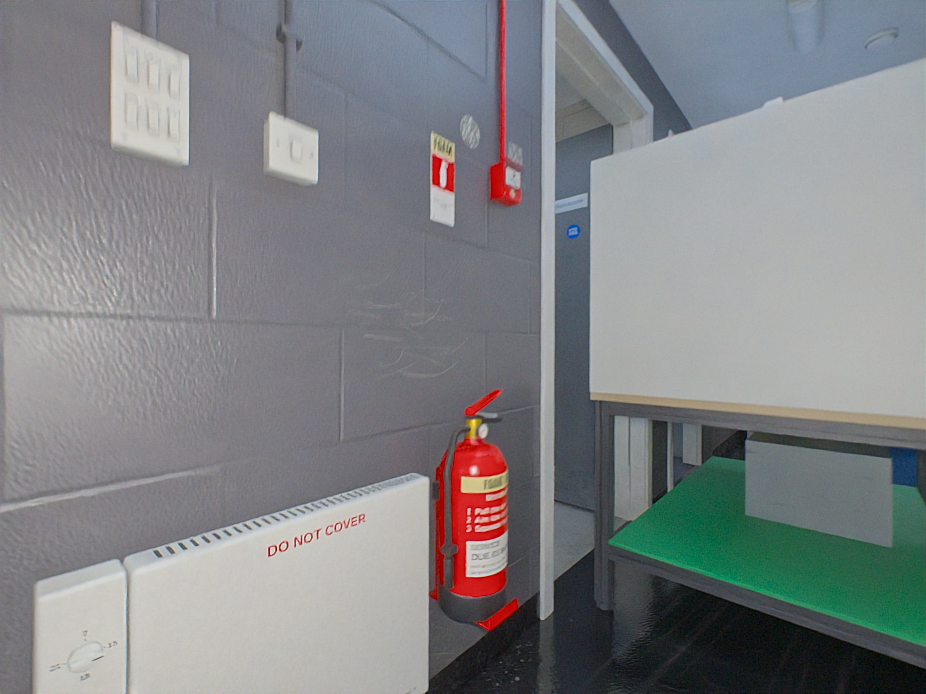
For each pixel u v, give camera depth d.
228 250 0.662
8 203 0.486
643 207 1.303
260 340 0.699
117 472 0.560
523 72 1.282
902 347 0.929
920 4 1.778
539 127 1.351
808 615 1.046
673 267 1.244
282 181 0.726
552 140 1.382
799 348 1.048
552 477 1.384
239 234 0.674
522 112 1.278
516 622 1.251
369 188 0.861
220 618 0.575
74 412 0.528
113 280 0.557
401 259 0.924
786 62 2.141
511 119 1.235
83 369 0.535
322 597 0.689
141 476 0.579
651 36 1.966
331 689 0.701
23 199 0.495
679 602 1.443
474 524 0.873
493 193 1.146
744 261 1.126
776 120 1.081
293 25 0.718
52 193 0.513
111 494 0.555
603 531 1.400
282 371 0.726
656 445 2.226
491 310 1.164
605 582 1.394
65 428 0.522
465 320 1.083
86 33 0.537
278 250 0.721
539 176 1.351
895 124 0.937
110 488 0.555
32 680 0.501
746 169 1.124
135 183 0.574
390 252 0.901
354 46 0.834
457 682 1.057
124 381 0.565
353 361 0.833
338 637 0.711
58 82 0.517
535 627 1.311
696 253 1.203
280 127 0.690
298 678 0.658
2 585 0.483
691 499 1.767
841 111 0.998
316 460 0.774
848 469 1.412
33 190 0.501
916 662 0.923
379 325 0.880
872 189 0.962
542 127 1.355
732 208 1.145
